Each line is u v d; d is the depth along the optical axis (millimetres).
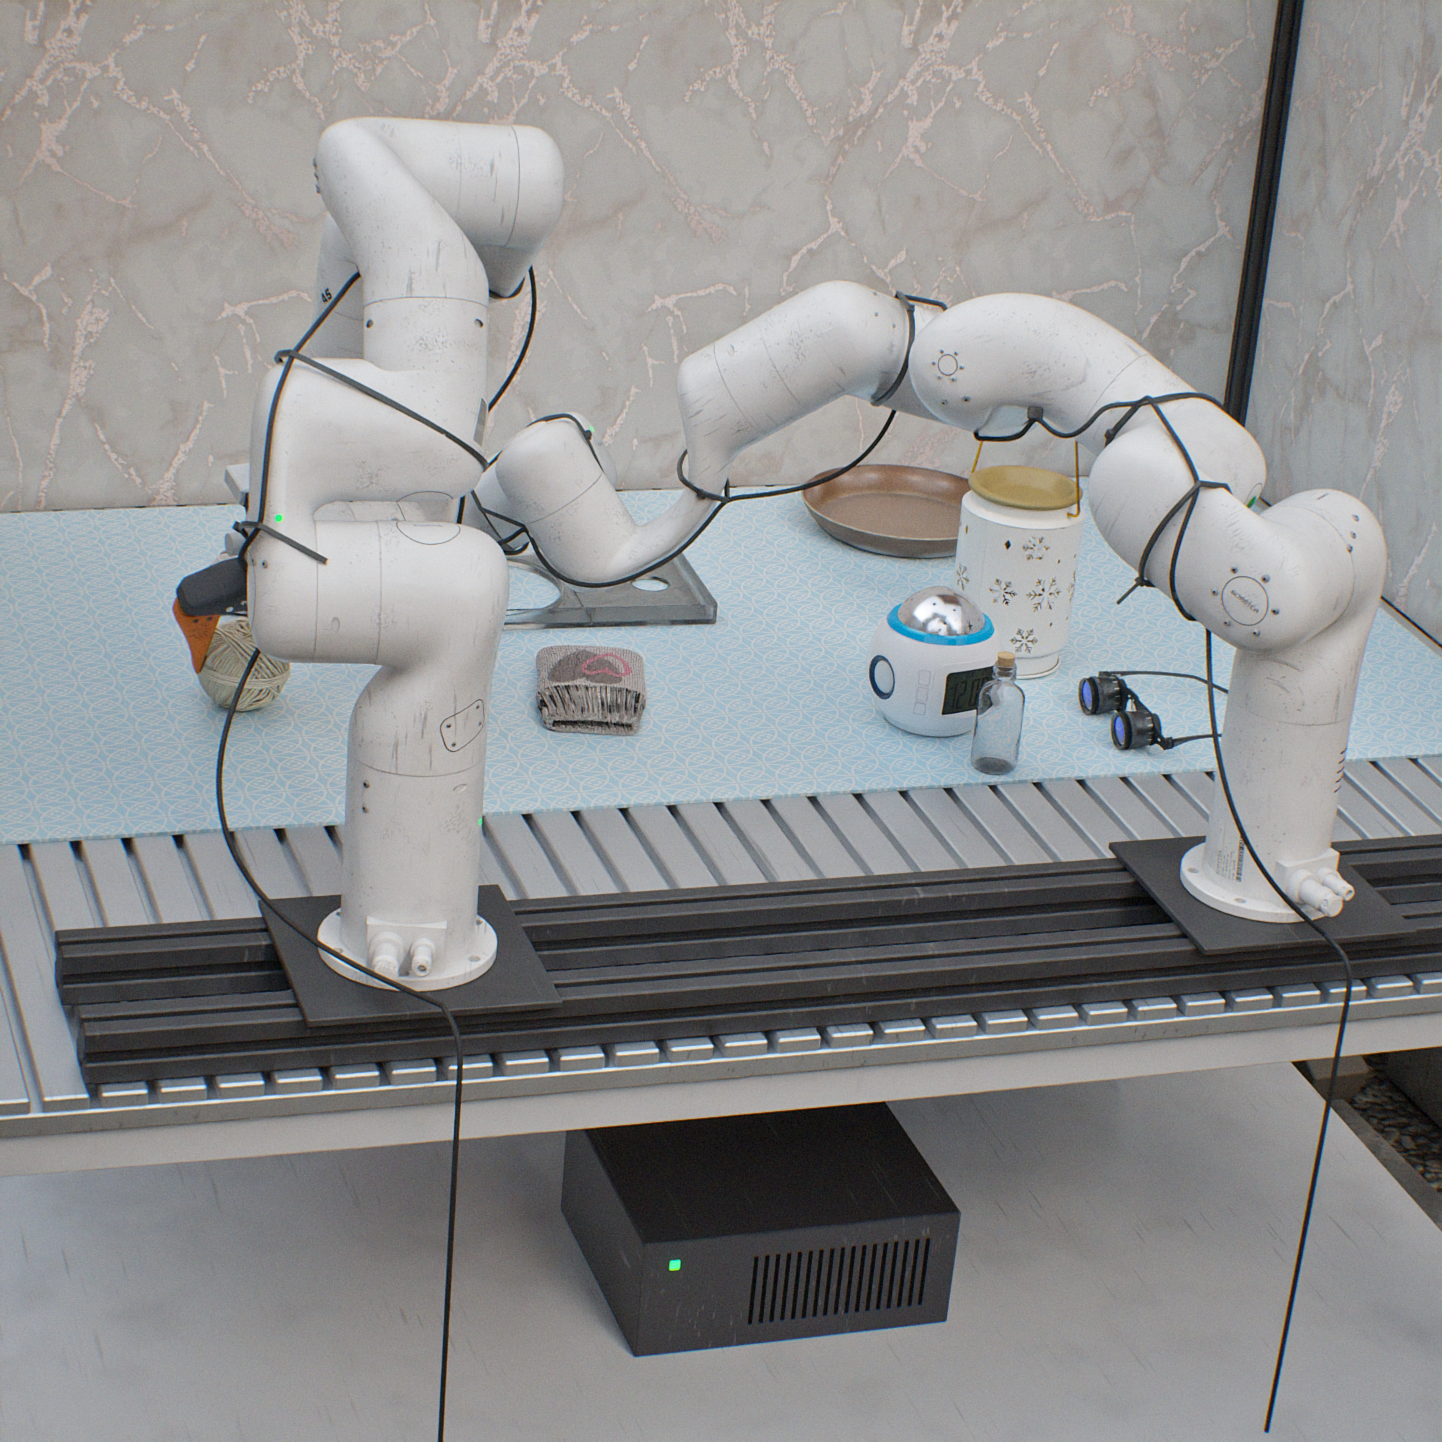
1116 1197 3272
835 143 3345
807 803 2788
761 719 2927
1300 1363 3032
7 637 2952
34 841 2604
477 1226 3132
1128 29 3392
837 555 3300
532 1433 2845
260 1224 3102
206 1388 2860
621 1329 2994
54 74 3079
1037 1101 3430
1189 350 3563
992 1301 3088
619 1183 3001
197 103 3132
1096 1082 3475
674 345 3381
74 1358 2881
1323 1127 2541
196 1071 2303
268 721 2838
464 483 2286
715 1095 2439
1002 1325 3054
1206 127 3463
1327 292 3409
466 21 3180
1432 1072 3917
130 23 3081
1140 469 2433
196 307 3212
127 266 3175
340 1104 2334
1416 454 3258
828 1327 3011
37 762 2728
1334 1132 3419
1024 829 2777
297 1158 3212
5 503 3232
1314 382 3446
